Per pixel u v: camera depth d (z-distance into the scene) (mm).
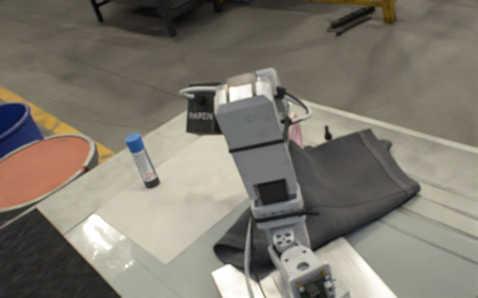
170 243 734
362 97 2712
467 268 569
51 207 898
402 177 717
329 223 640
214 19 4409
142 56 4122
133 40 4520
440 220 637
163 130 1023
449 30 3083
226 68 3489
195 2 4344
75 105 3652
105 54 4406
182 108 3165
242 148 495
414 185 684
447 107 2434
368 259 616
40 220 864
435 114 2413
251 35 3871
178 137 983
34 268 762
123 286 688
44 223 854
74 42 4947
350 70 2996
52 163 1647
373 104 2627
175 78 3578
